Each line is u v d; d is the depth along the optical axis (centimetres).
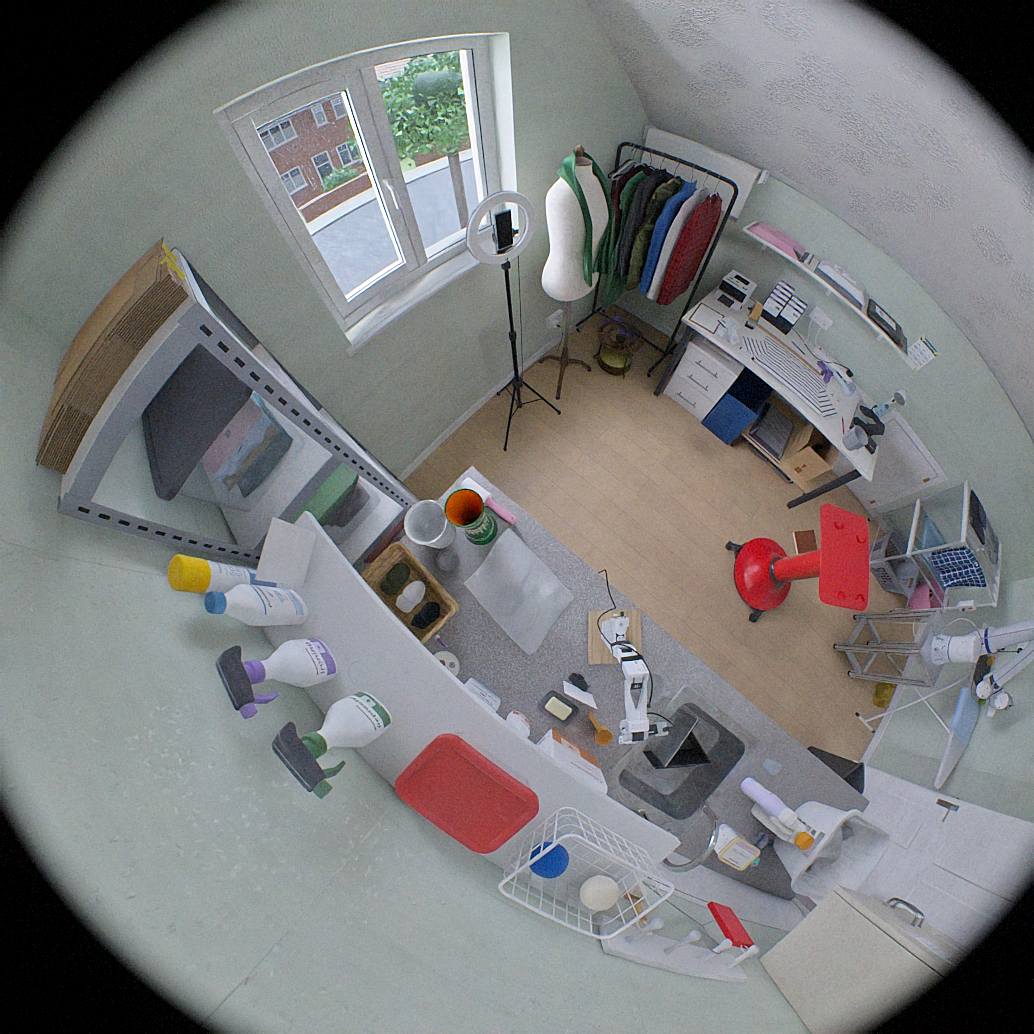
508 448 212.7
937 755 88.2
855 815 54.5
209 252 42.5
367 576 94.1
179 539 37.6
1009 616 83.8
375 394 138.5
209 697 26.8
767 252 129.8
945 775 66.8
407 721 44.7
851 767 110.8
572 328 236.6
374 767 42.1
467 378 187.8
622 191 113.8
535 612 99.5
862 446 123.6
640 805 81.3
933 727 105.4
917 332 90.8
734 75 39.7
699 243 134.0
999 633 64.1
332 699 45.1
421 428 187.0
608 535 197.6
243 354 32.1
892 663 167.0
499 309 161.7
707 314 153.0
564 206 94.4
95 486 19.7
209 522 54.4
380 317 112.0
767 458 209.3
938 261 51.7
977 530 92.6
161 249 22.5
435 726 44.6
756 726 87.5
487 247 124.6
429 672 47.0
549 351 235.1
